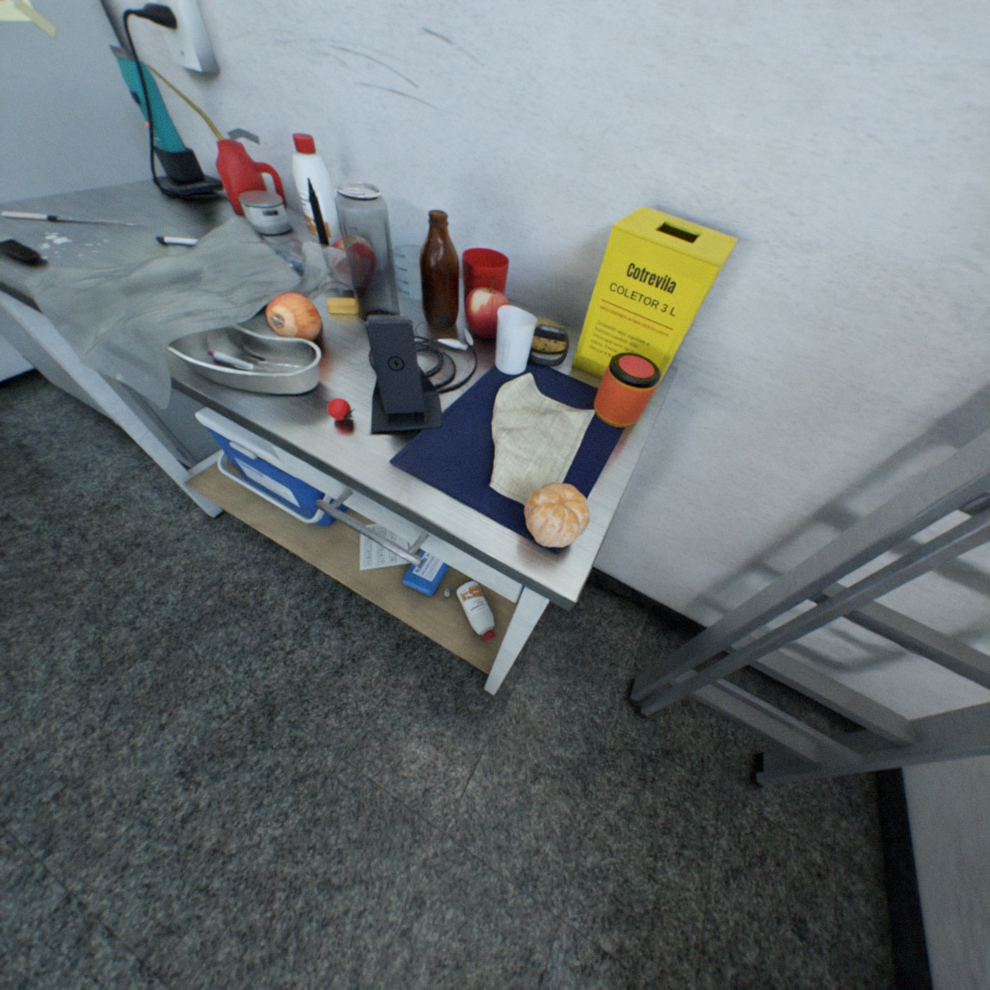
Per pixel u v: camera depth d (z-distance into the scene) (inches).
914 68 14.59
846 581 32.63
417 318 24.54
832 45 15.09
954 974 30.32
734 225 20.19
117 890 29.63
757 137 17.68
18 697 35.75
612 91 18.90
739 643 30.20
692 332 24.80
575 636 47.25
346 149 27.33
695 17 16.19
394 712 39.52
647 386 18.33
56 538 45.04
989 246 16.67
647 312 19.41
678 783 39.47
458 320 25.15
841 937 34.20
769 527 32.56
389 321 14.53
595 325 21.31
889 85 15.10
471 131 22.92
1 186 27.46
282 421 17.49
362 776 36.01
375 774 36.24
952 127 15.08
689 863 35.73
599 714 42.31
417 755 37.62
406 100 23.42
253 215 27.44
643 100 18.61
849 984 32.49
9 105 26.28
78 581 42.57
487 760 38.22
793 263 20.12
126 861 30.60
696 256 16.80
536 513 14.04
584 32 17.99
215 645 40.78
